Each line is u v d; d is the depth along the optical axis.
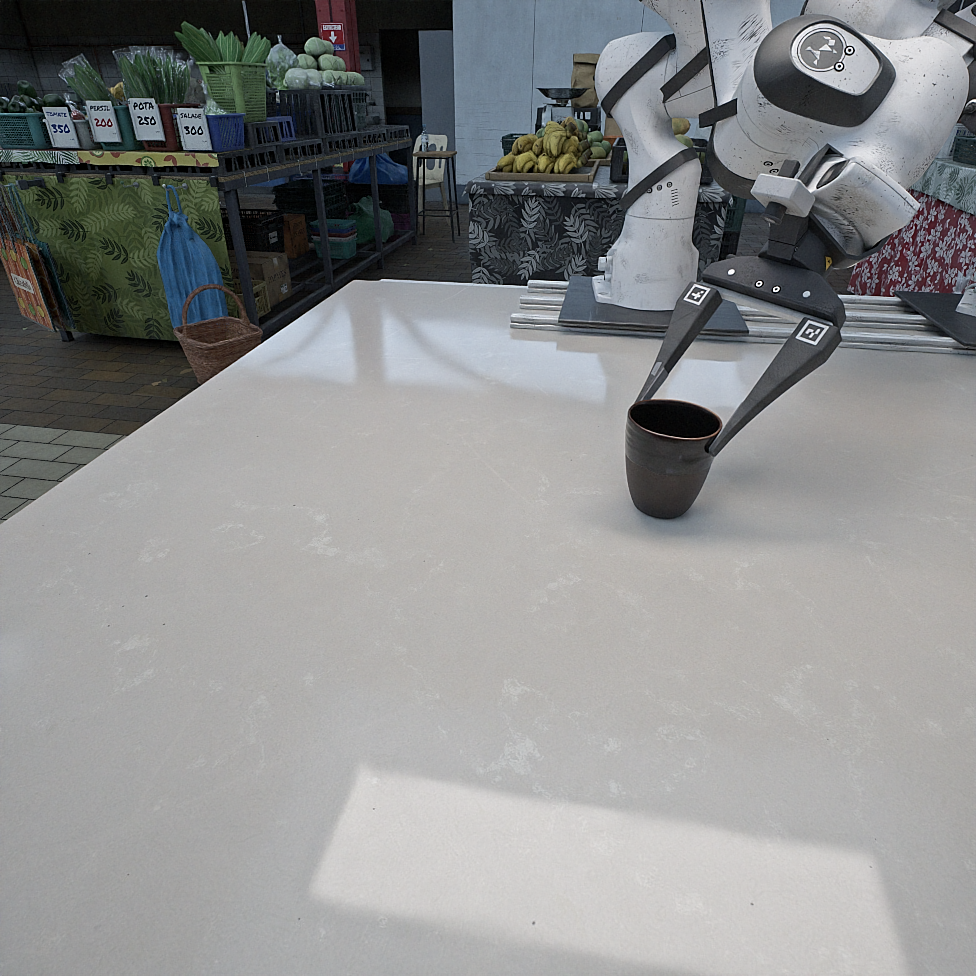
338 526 0.586
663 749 0.388
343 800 0.360
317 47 4.566
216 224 3.049
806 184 0.538
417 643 0.462
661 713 0.411
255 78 3.466
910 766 0.379
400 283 1.331
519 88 7.368
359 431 0.750
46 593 0.507
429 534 0.576
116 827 0.346
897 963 0.293
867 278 4.189
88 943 0.299
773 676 0.437
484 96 7.472
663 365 0.596
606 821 0.350
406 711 0.411
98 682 0.431
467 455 0.701
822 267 0.546
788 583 0.520
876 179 0.482
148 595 0.505
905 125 0.524
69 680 0.432
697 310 0.595
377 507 0.613
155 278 3.252
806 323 0.532
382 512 0.606
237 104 3.131
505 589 0.513
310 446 0.718
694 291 0.604
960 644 0.463
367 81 10.640
